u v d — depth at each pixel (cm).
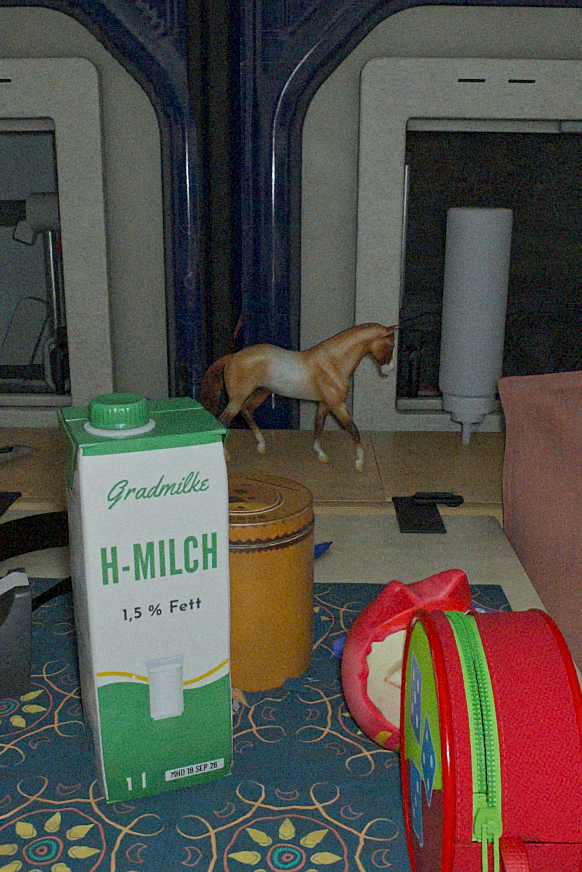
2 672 50.0
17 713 49.7
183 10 98.8
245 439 102.5
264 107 101.5
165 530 39.3
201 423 40.2
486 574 68.0
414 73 100.2
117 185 106.6
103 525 38.2
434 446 100.2
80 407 42.9
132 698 41.1
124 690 40.8
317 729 48.6
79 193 104.8
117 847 39.7
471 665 32.9
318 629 57.4
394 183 103.8
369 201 104.4
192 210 104.6
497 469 92.4
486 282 92.1
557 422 74.9
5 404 114.5
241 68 101.7
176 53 100.1
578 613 71.4
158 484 38.6
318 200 106.6
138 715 41.5
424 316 369.5
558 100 100.6
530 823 30.6
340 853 39.5
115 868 38.4
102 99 103.3
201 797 43.1
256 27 99.6
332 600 63.5
